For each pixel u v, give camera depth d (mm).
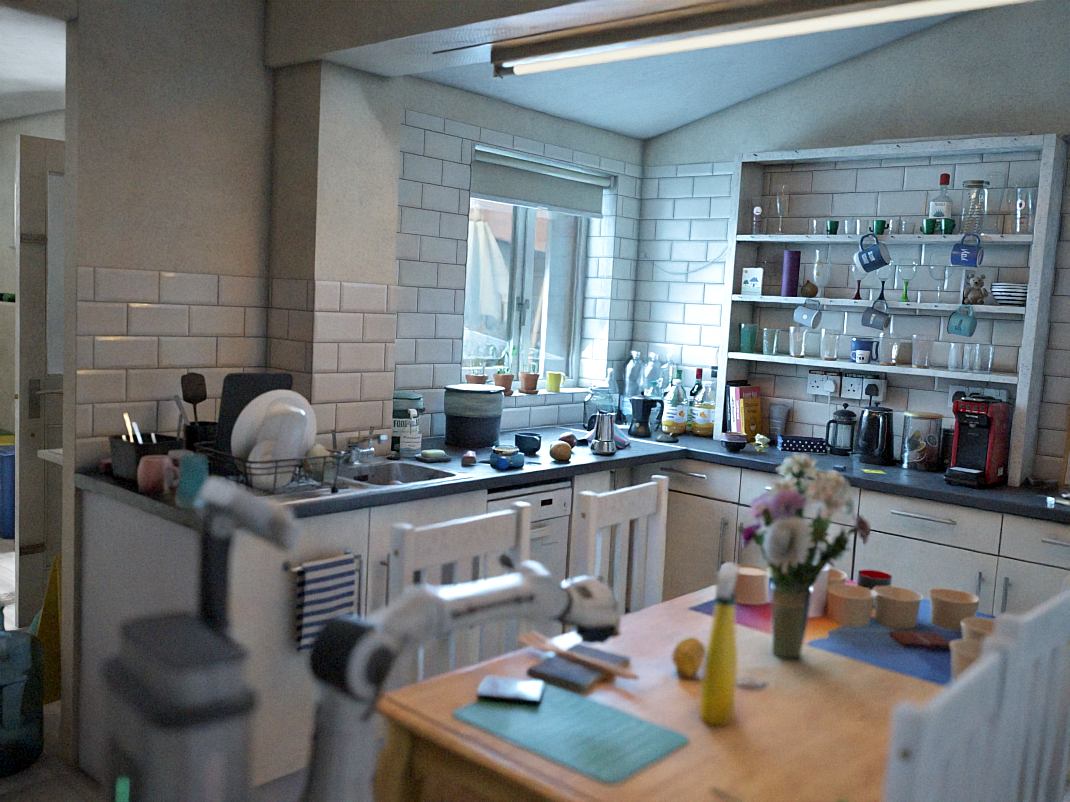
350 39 2885
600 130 4536
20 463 3981
